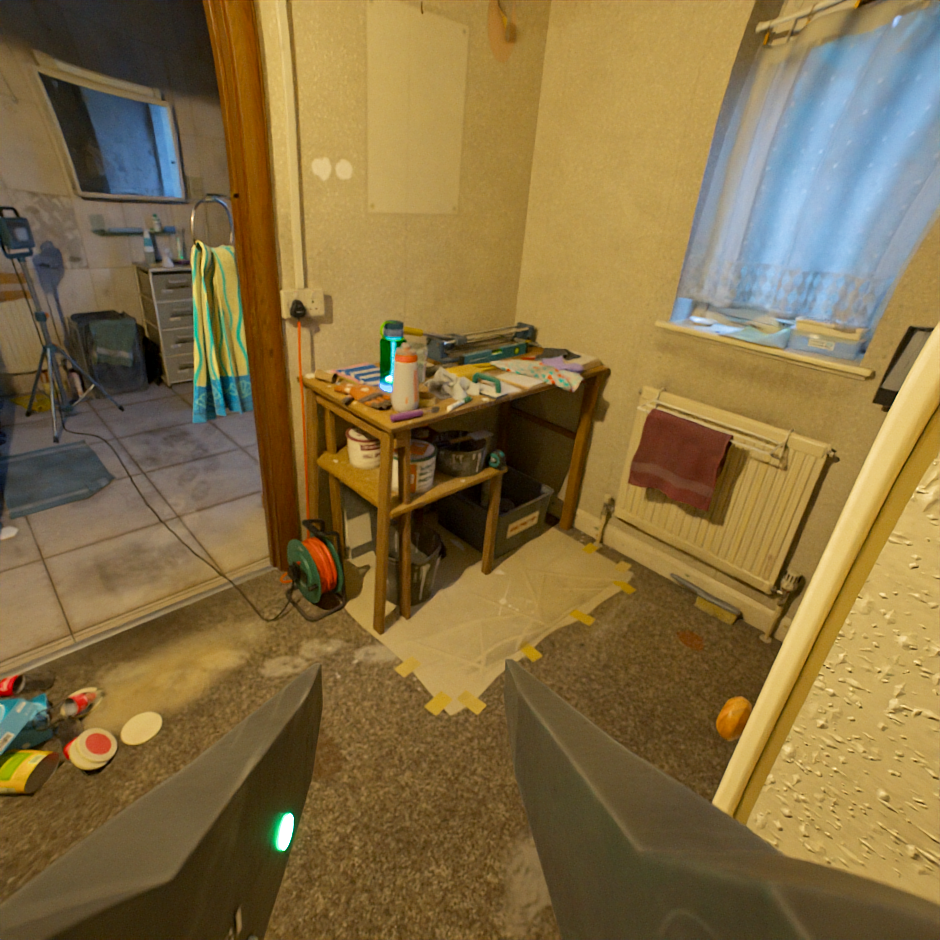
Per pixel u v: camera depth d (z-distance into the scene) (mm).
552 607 2114
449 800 1431
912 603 241
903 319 1548
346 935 1174
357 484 1867
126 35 3439
